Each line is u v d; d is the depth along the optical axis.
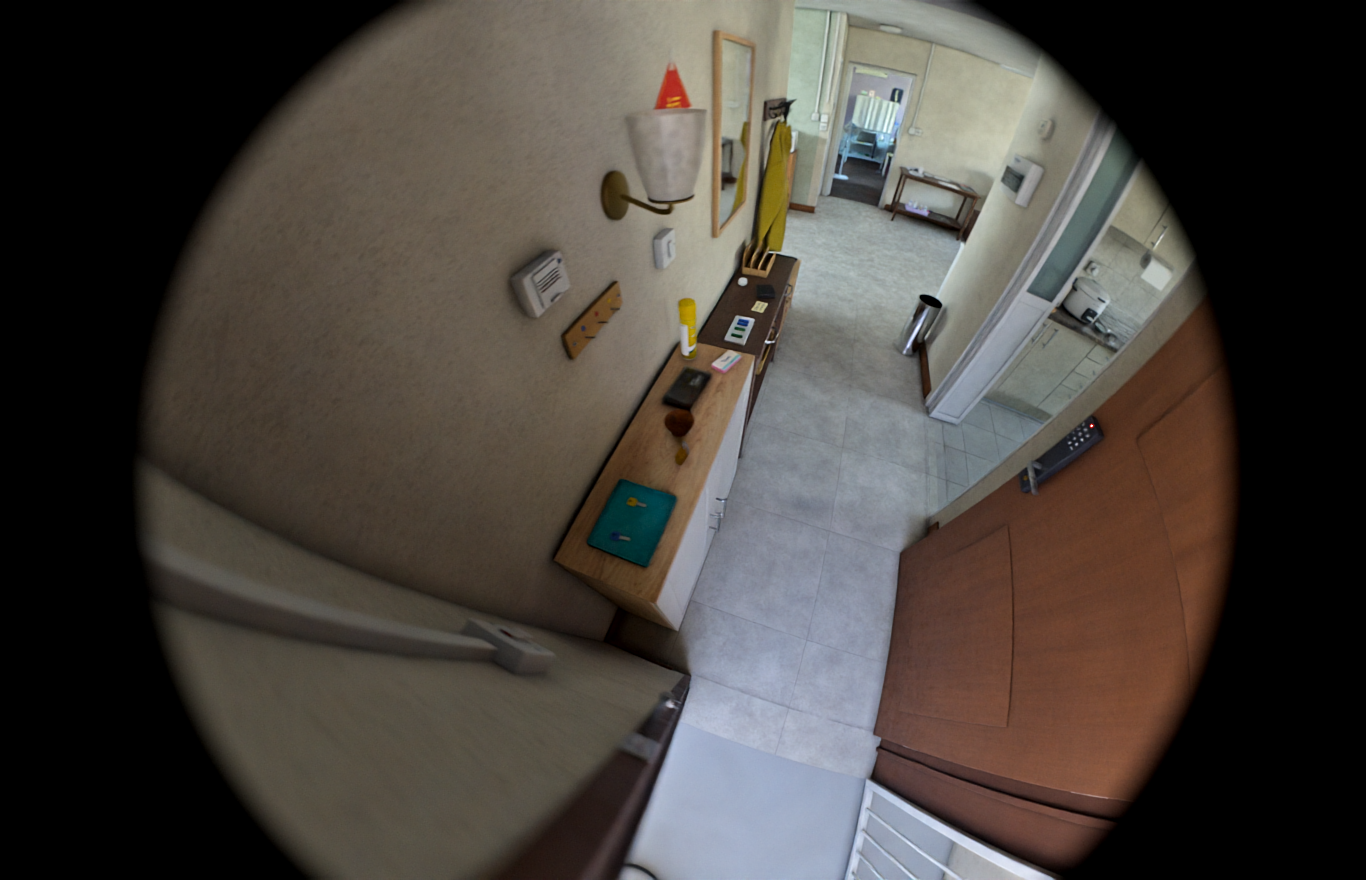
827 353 2.516
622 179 0.572
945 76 2.559
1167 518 0.371
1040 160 0.986
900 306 2.899
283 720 0.069
